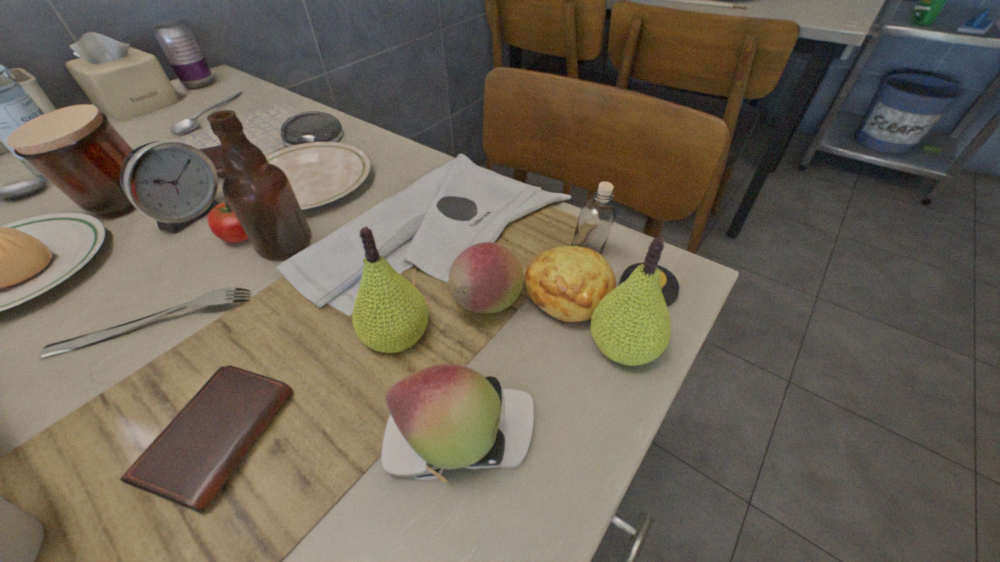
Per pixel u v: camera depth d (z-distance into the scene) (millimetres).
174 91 868
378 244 538
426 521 321
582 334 440
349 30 1254
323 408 386
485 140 902
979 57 1737
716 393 1192
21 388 412
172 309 460
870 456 1064
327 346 434
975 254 1559
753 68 1065
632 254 524
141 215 605
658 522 971
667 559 921
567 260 434
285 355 428
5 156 733
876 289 1451
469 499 331
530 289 444
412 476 337
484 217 566
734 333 1336
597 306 411
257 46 1080
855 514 975
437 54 1558
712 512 983
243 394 377
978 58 1740
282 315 465
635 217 1761
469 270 402
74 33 825
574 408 383
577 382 401
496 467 340
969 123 1859
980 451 1069
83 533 320
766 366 1250
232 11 1008
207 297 468
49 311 481
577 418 376
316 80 1238
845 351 1280
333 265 513
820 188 1873
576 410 381
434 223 540
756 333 1334
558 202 605
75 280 515
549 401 388
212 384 385
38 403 400
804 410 1152
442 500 331
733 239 1649
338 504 331
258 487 339
